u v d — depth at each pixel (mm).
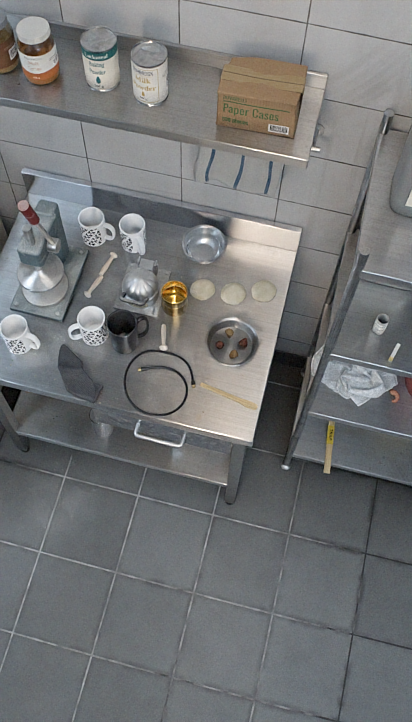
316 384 2146
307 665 2541
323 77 1693
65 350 2121
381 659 2553
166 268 2264
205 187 2172
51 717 2452
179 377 2110
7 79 1718
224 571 2672
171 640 2567
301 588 2652
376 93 1712
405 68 1629
